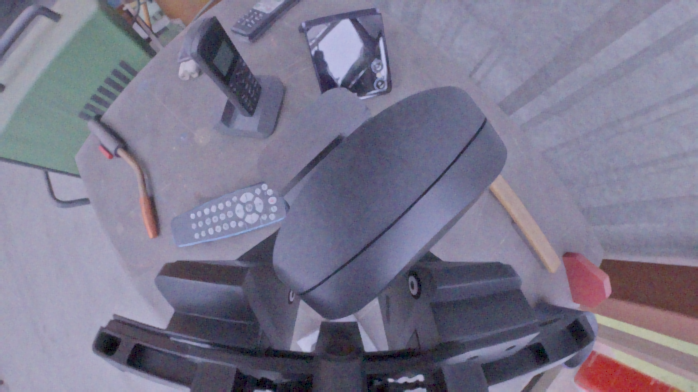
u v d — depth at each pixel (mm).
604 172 268
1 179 1053
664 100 130
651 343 203
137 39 374
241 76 223
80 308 975
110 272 1036
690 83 99
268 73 311
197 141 294
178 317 52
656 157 172
